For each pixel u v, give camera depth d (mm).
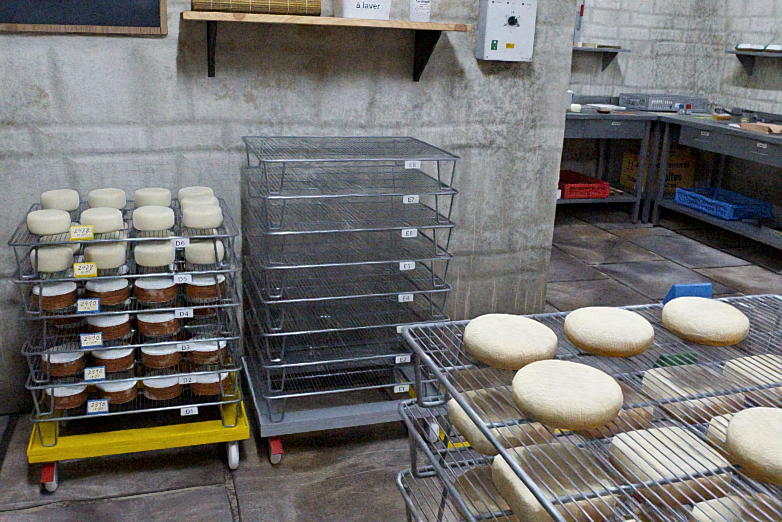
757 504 707
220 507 2172
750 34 5585
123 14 2353
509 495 743
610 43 6061
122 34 2381
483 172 2942
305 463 2419
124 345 2255
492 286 3108
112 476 2292
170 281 2197
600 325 868
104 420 2618
